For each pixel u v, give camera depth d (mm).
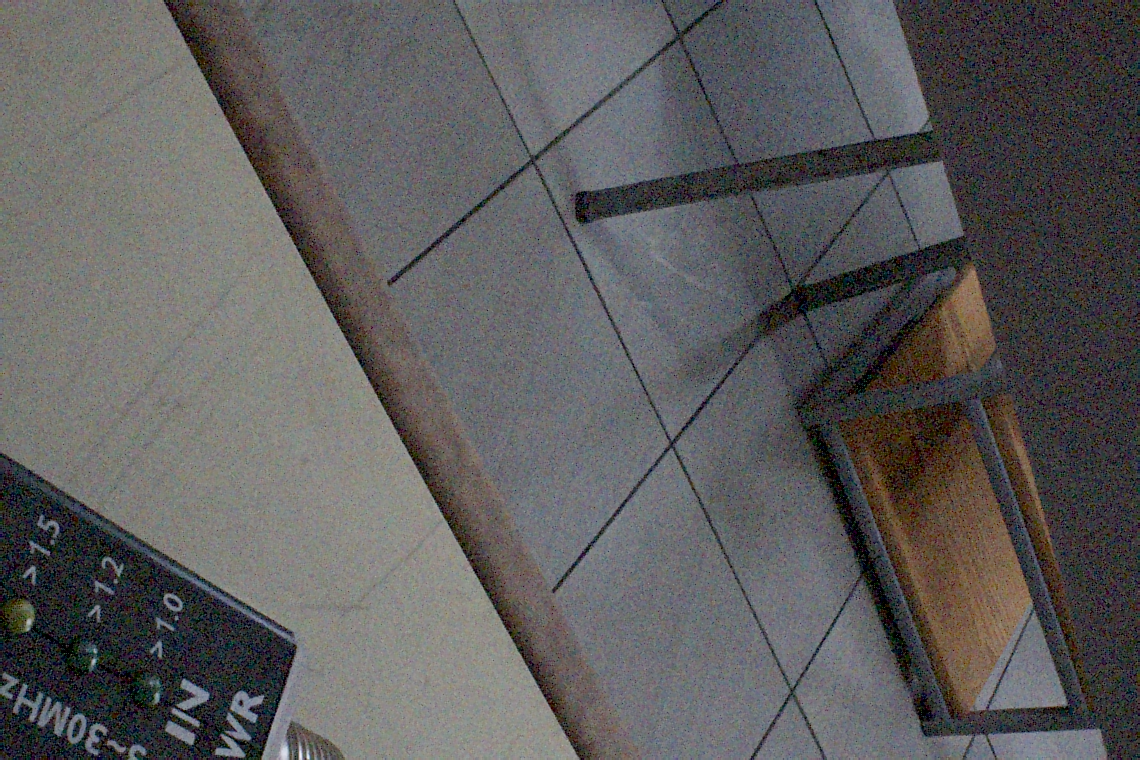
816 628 1943
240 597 180
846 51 2211
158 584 142
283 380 189
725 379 1872
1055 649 1937
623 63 1808
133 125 178
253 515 183
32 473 135
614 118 1779
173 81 183
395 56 1529
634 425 1728
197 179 183
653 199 1661
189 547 176
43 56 169
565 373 1654
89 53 174
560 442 1632
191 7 186
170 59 183
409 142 1527
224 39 189
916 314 2253
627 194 1677
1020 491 1868
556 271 1666
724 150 1939
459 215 1566
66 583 135
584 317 1690
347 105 1472
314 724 185
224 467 181
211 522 178
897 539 1993
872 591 2056
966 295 2237
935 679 2061
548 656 217
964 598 2106
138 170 177
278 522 186
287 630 153
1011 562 2229
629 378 1733
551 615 219
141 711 139
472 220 1579
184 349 179
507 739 209
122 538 140
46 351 165
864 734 1995
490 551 212
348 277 199
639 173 1800
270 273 190
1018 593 2233
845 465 1975
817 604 1952
